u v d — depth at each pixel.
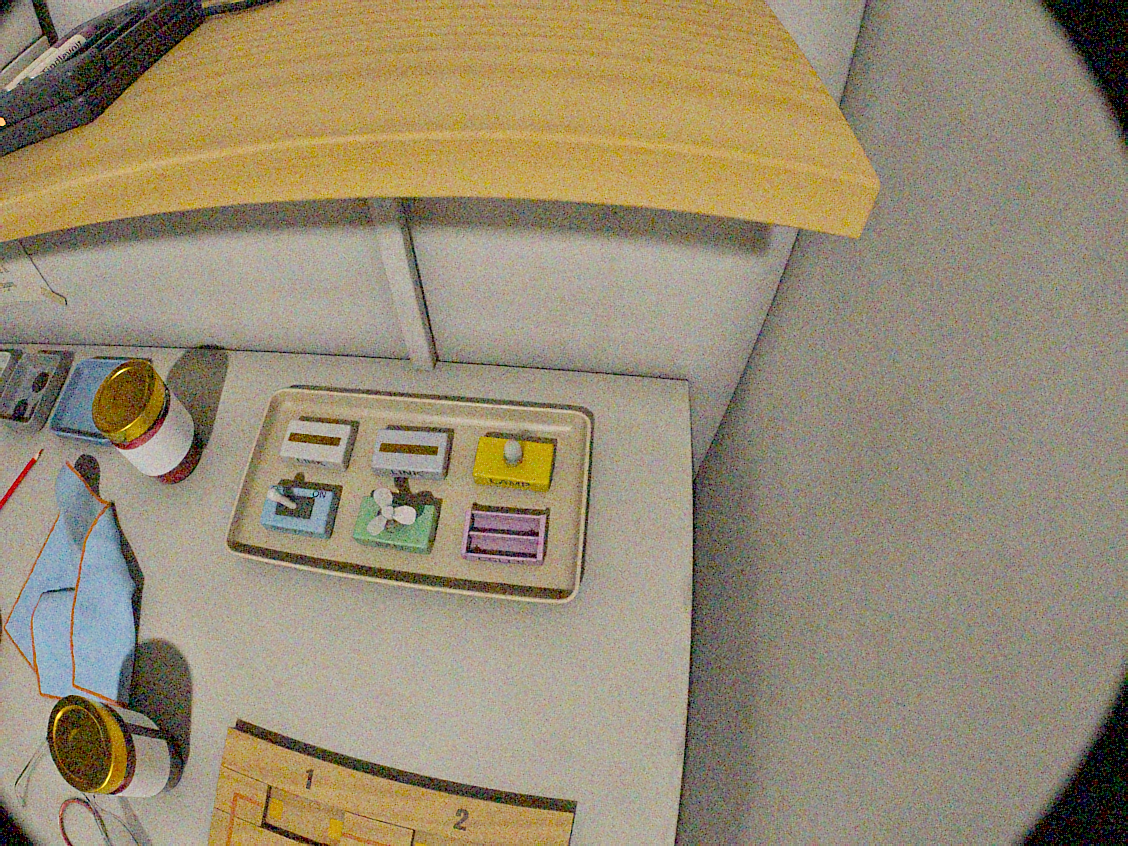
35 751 0.330
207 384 0.548
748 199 0.129
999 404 0.160
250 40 0.176
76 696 0.282
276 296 0.502
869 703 0.219
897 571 0.222
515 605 0.433
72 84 0.140
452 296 0.485
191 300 0.514
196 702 0.382
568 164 0.129
